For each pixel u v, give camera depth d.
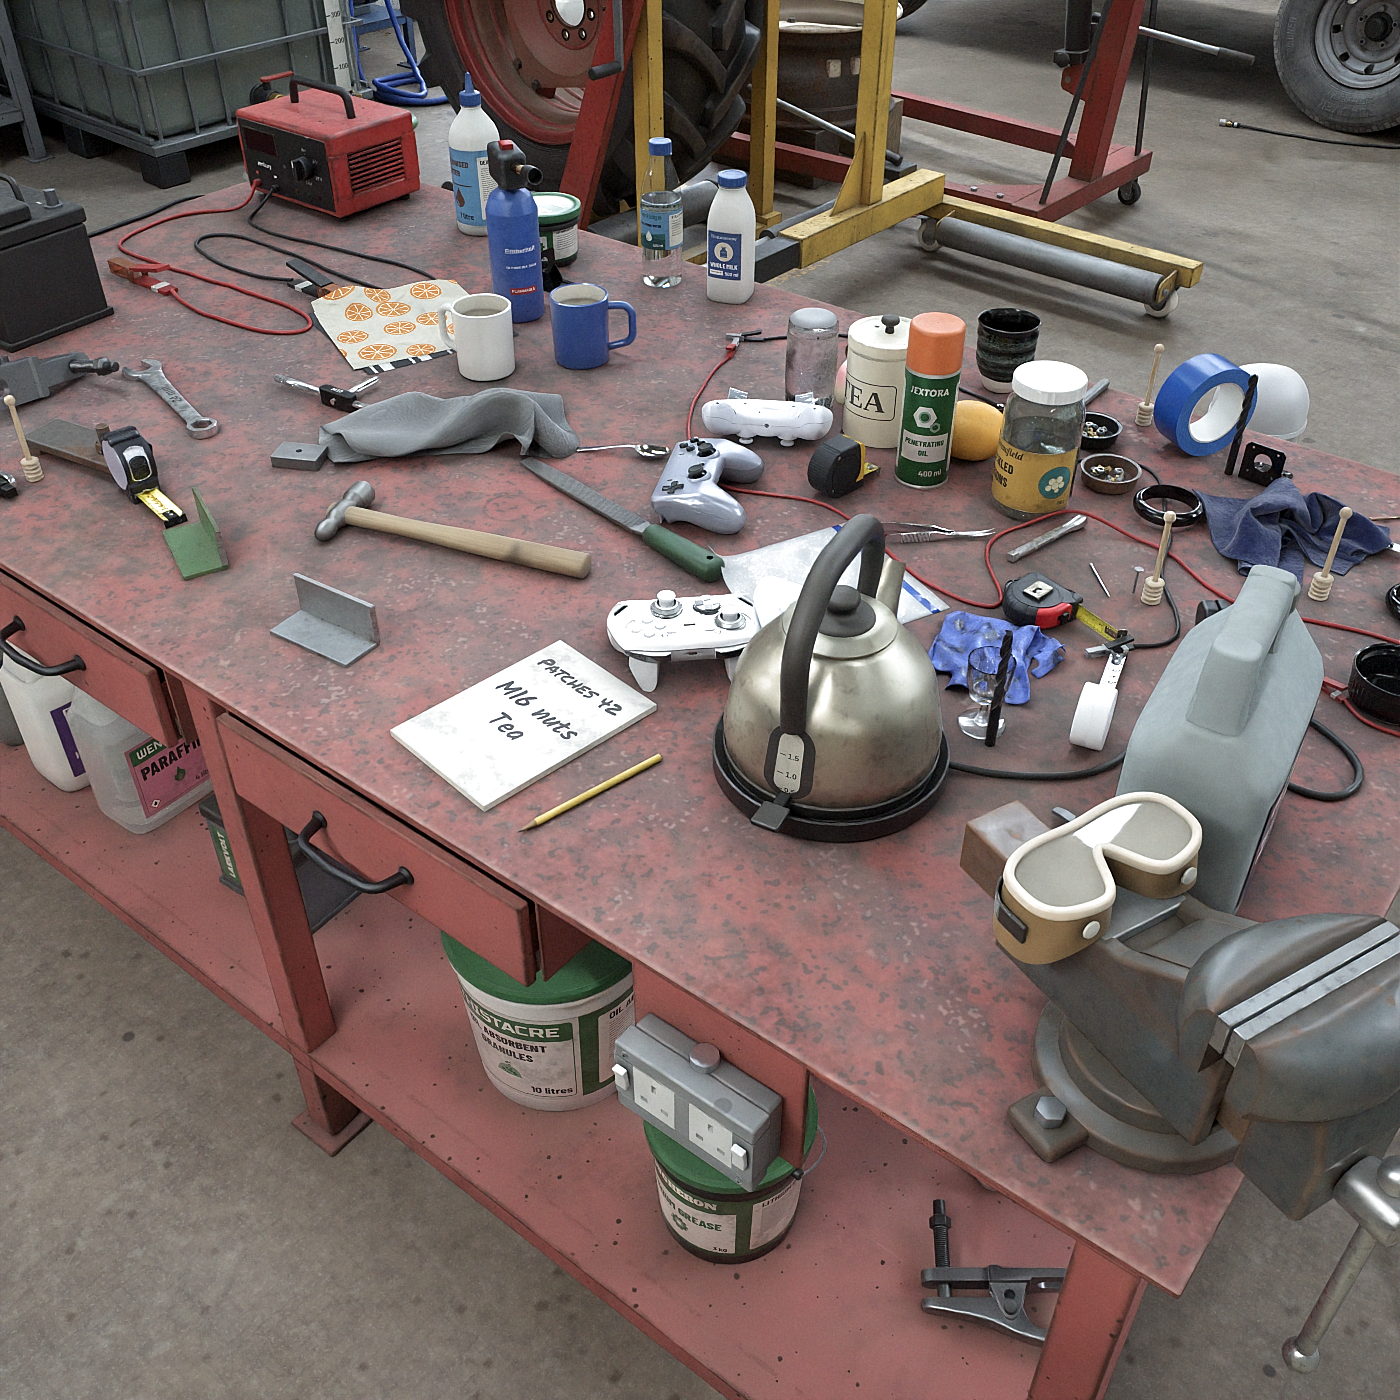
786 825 1.219
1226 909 1.115
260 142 2.414
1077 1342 1.064
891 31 3.927
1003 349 1.842
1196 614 1.457
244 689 1.392
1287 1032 0.816
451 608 1.502
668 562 1.572
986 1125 0.998
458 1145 1.763
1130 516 1.649
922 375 1.610
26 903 2.358
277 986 1.814
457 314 1.874
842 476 1.662
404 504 1.672
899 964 1.114
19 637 1.713
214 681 1.403
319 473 1.731
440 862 1.297
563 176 4.129
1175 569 1.560
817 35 4.865
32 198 2.027
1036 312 4.265
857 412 1.763
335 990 1.957
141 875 2.132
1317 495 1.596
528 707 1.359
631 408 1.866
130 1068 2.095
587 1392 1.719
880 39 3.910
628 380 1.932
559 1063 1.723
